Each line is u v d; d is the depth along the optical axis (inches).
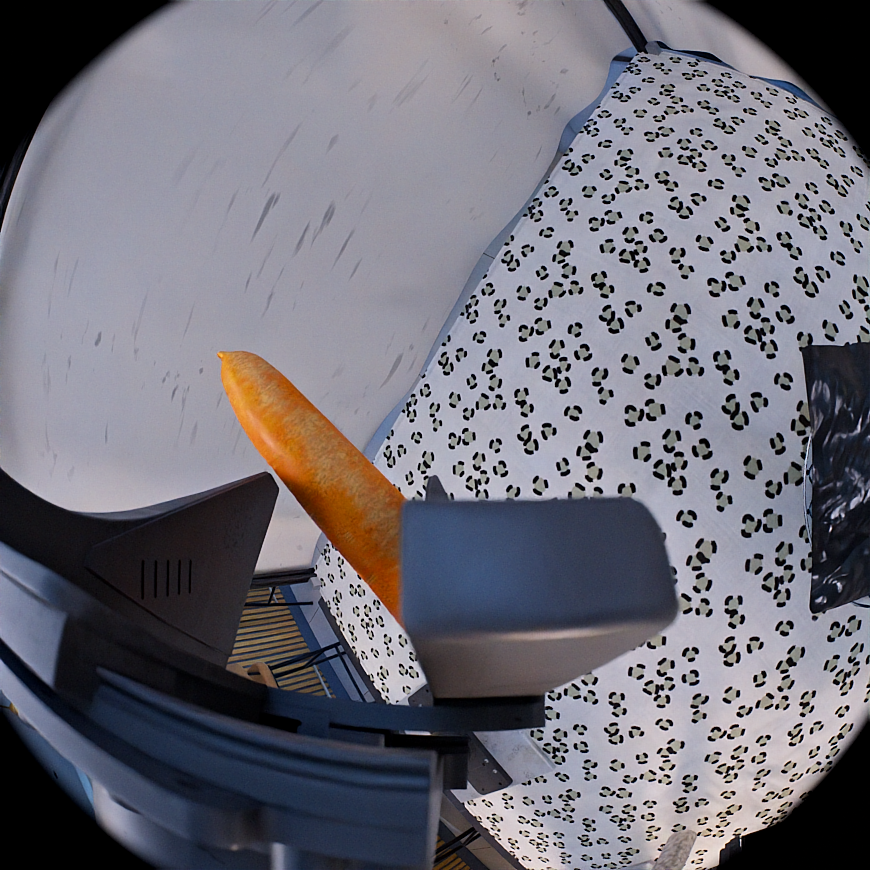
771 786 6.20
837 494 7.13
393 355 20.19
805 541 8.90
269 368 5.44
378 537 5.03
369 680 23.47
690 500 12.32
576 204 15.91
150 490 15.90
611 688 13.19
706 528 11.77
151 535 2.95
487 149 14.57
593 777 12.54
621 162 14.15
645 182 13.44
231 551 4.41
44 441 10.87
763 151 8.98
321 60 8.44
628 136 13.71
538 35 10.60
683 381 12.77
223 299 13.17
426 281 18.64
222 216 11.13
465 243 18.54
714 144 10.71
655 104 12.35
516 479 17.47
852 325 7.56
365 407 21.98
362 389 20.62
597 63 12.94
